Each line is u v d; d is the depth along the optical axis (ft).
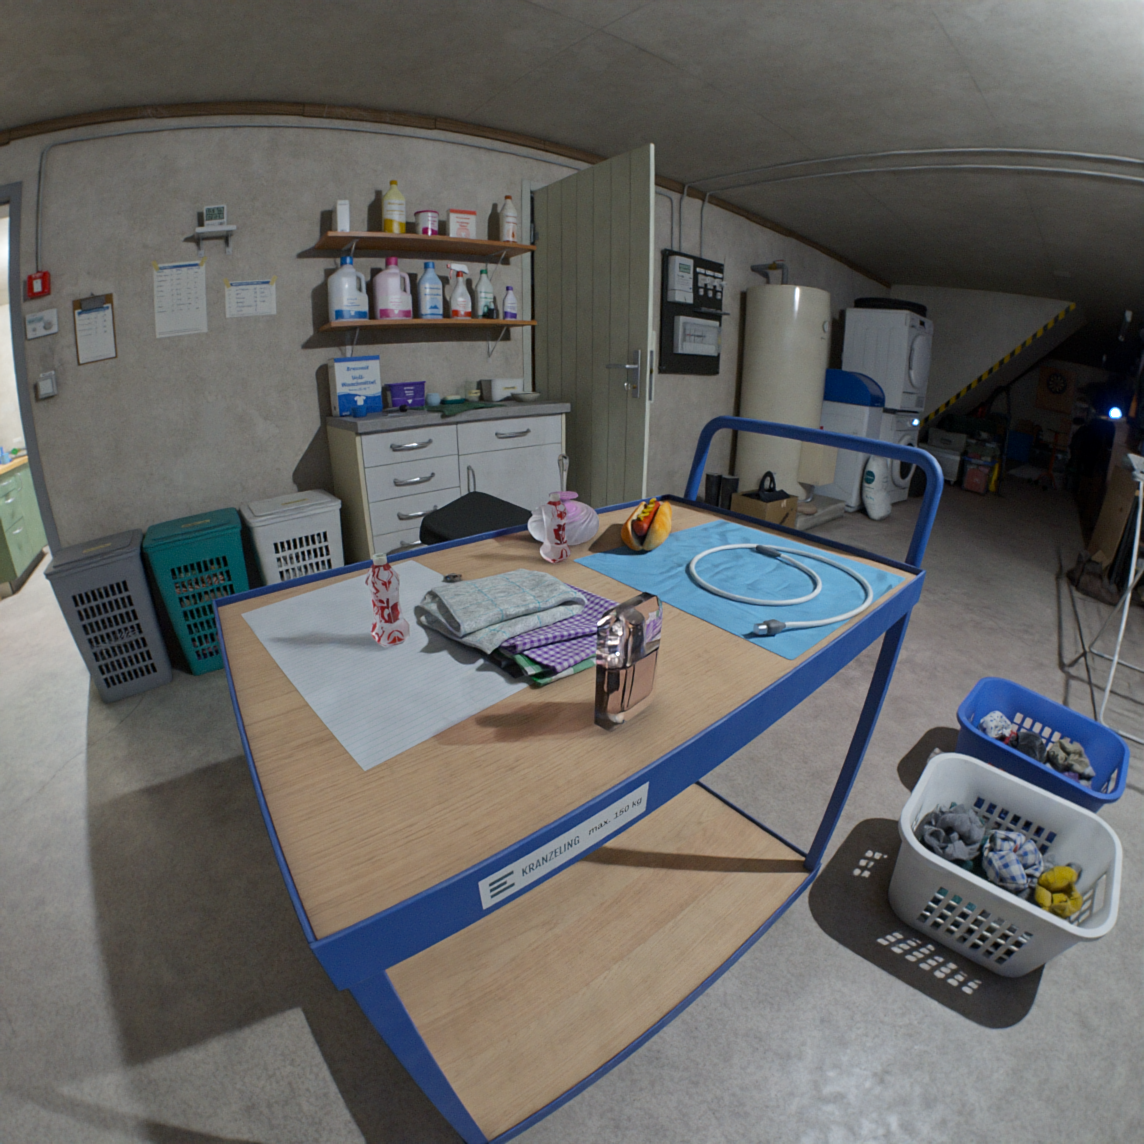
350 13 3.230
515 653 1.481
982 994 2.336
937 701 5.443
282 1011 2.484
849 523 12.160
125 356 5.026
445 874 0.870
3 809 3.386
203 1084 1.899
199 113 4.214
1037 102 3.181
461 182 6.842
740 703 1.346
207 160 4.637
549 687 1.426
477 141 6.683
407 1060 0.969
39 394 4.357
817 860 2.901
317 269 6.166
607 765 1.144
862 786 4.341
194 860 3.460
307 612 1.834
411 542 6.815
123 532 5.457
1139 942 2.163
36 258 3.775
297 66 4.023
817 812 4.111
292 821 0.956
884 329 12.171
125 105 3.521
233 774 4.435
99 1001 2.147
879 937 2.940
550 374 8.516
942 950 2.729
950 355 15.621
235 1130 1.699
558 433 7.838
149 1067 1.873
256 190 5.213
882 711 5.354
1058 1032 1.869
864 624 1.724
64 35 1.804
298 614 1.818
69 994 2.096
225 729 5.039
